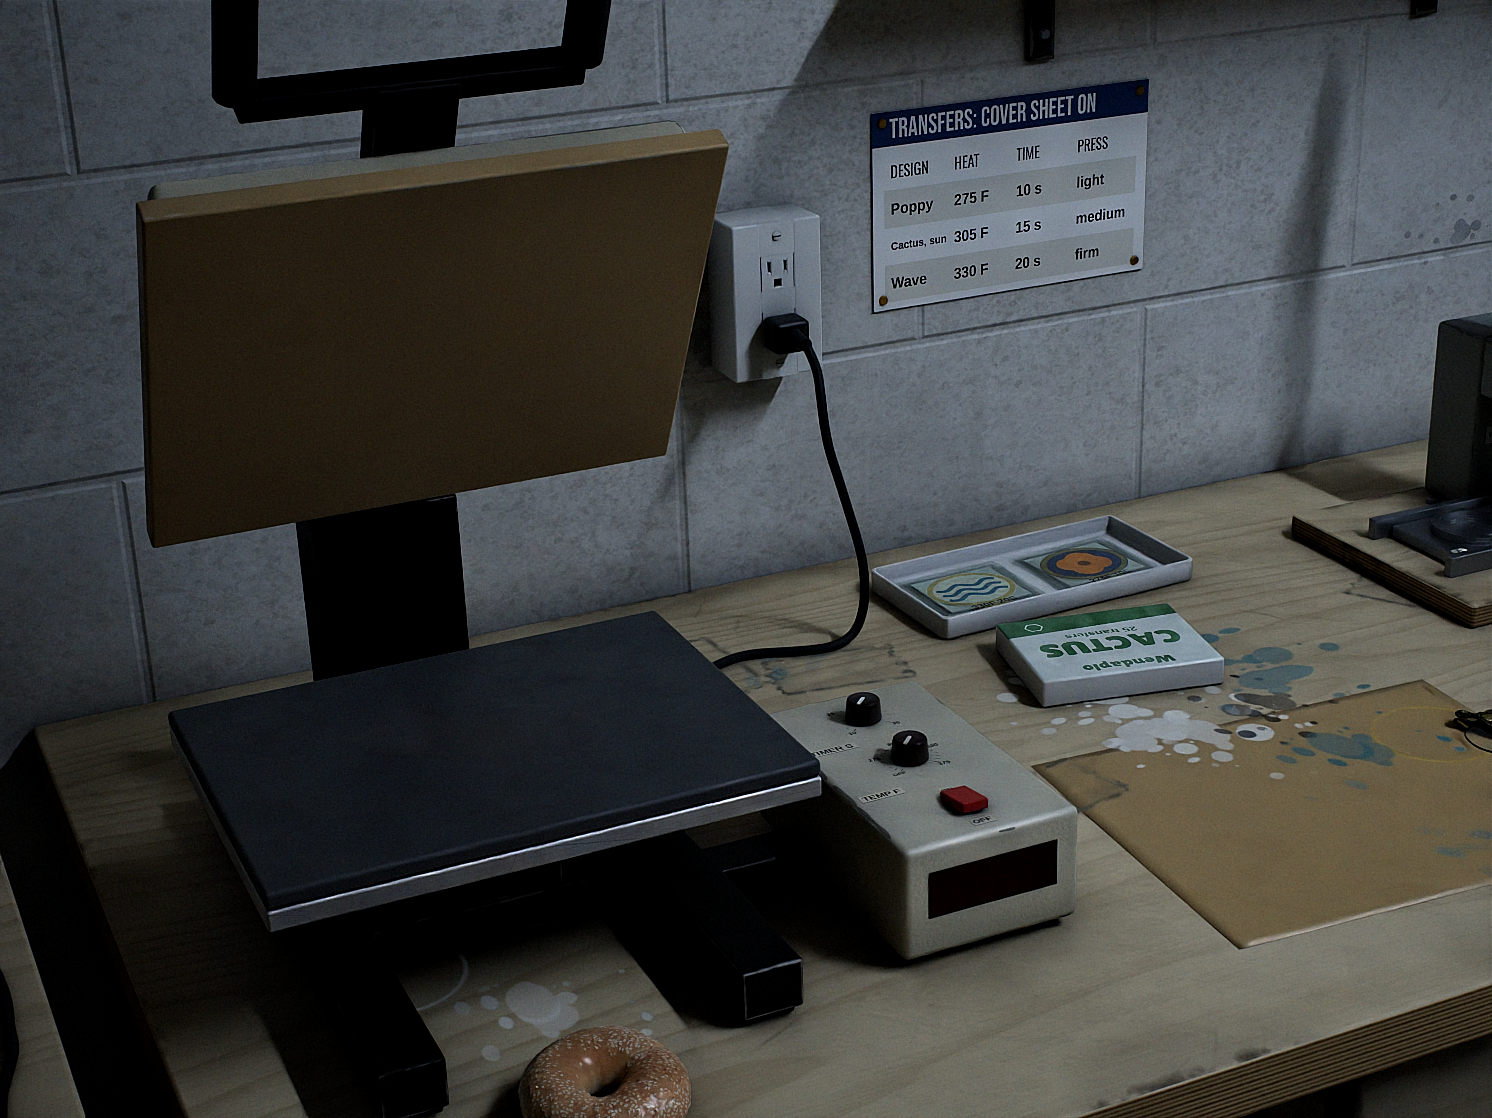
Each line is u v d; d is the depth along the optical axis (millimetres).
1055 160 1762
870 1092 1150
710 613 1711
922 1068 1168
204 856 1395
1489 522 1748
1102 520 1817
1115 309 1834
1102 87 1757
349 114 1524
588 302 1226
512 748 1245
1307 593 1709
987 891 1253
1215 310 1876
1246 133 1830
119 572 1563
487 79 1159
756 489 1751
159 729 1560
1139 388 1870
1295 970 1240
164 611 1586
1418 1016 1208
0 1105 1069
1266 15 1800
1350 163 1883
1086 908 1306
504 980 1257
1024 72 1727
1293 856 1352
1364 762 1458
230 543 1589
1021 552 1789
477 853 1151
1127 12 1747
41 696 1569
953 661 1619
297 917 1121
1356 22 1839
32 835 1600
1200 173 1824
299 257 1123
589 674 1330
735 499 1746
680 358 1288
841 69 1663
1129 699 1554
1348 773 1445
